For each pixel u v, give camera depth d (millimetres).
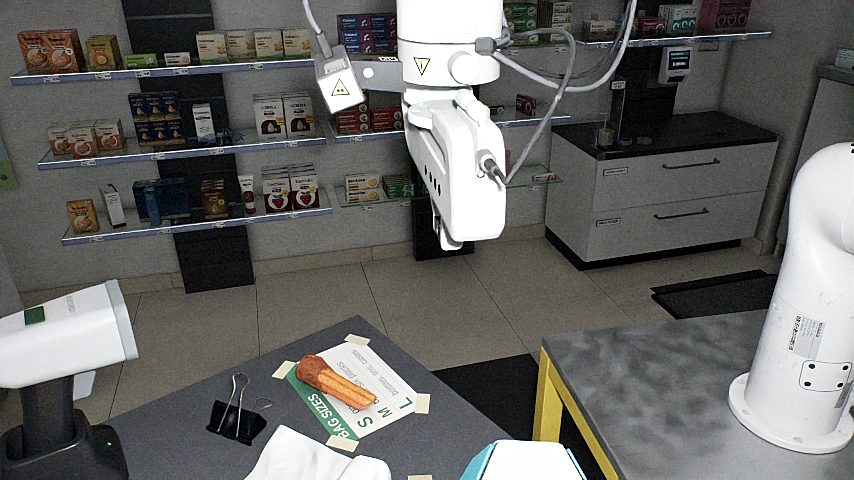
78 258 2626
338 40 2447
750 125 2919
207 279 2742
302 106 2377
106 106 2393
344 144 2718
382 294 2728
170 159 2469
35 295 2638
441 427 623
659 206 2773
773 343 644
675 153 2667
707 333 837
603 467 677
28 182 2439
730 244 3079
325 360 720
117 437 596
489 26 413
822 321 595
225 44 2225
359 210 2879
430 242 2967
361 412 642
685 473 623
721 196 2845
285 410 647
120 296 517
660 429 678
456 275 2871
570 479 419
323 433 617
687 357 791
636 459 640
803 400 636
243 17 2383
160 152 2284
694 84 3064
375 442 605
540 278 2840
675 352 800
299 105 2372
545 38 2566
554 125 2947
